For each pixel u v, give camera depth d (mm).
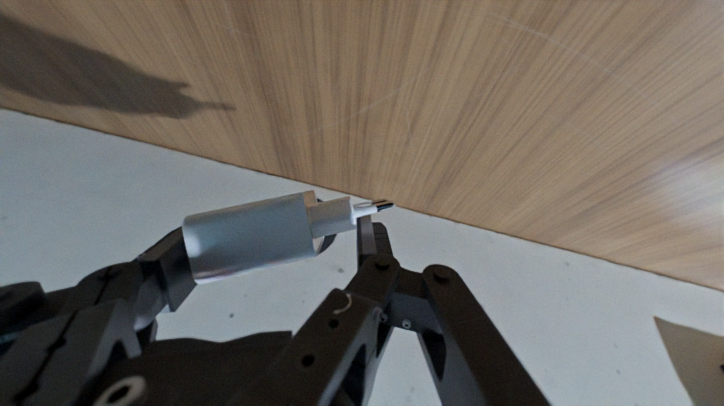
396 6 118
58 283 192
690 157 149
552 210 212
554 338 210
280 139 214
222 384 51
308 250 100
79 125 265
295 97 174
